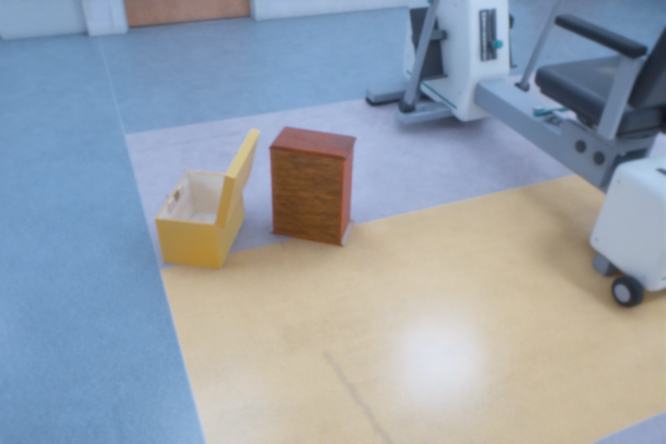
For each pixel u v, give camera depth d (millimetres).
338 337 1681
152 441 1392
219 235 1858
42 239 2015
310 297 1814
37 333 1662
